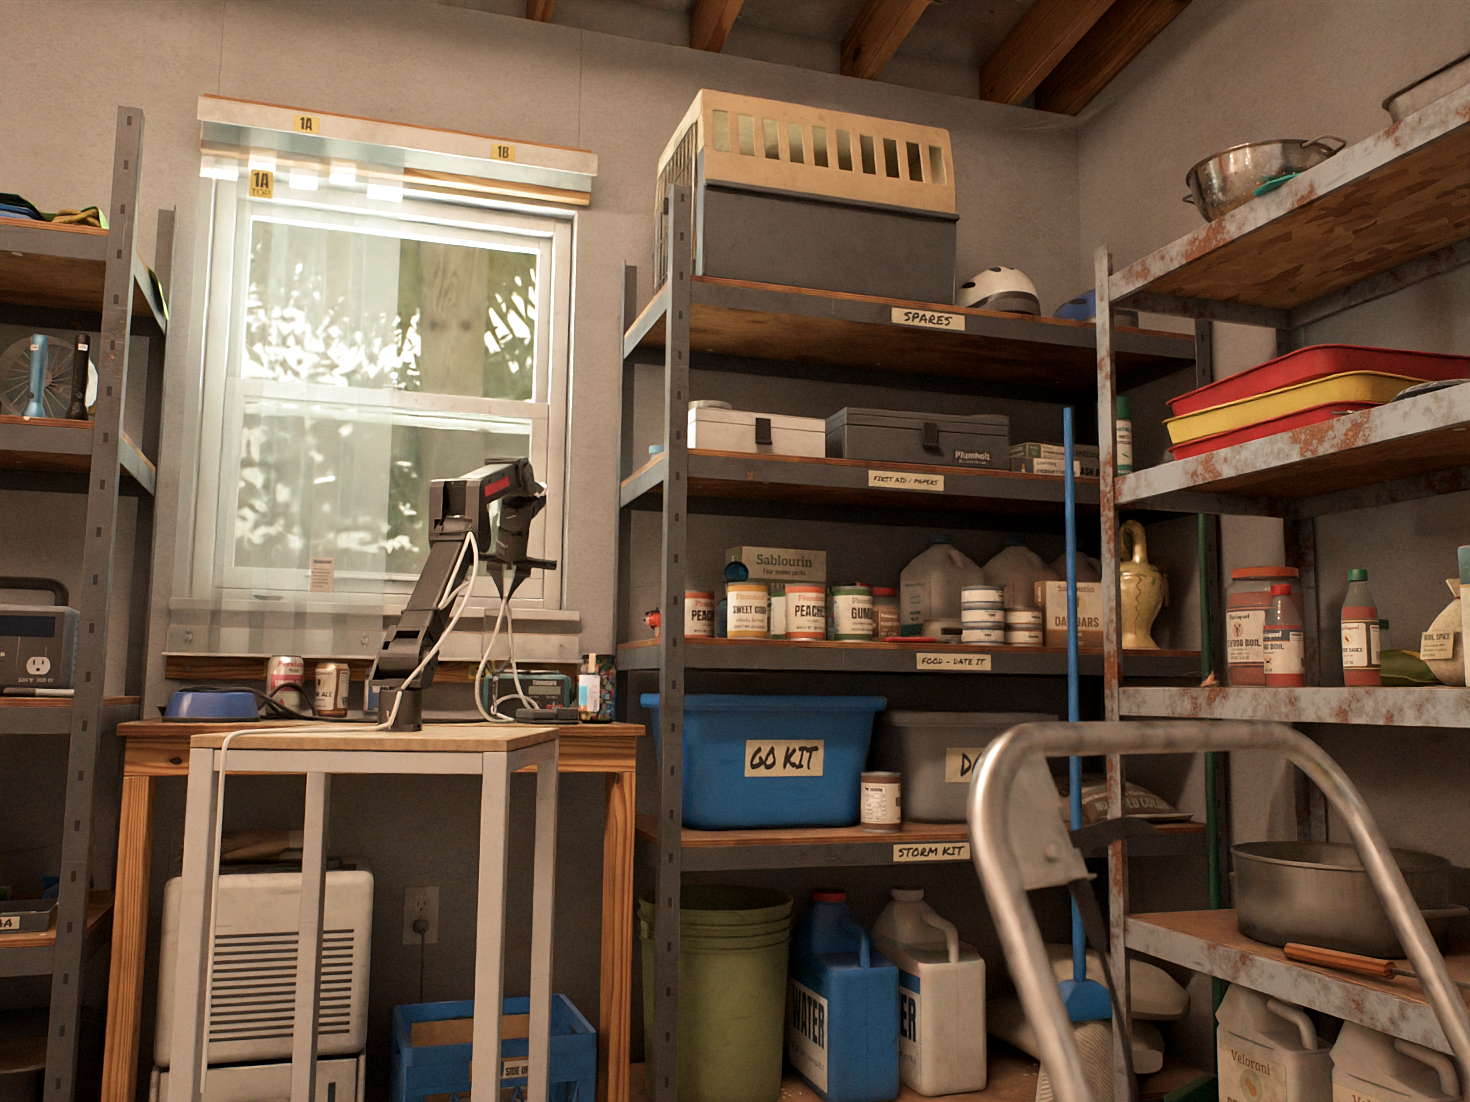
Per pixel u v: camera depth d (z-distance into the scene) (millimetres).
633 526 2712
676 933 2131
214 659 2389
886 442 2434
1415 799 2094
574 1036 2131
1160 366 2767
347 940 2109
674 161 2528
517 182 2680
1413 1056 1781
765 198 2359
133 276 2005
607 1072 2156
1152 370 2794
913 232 2453
